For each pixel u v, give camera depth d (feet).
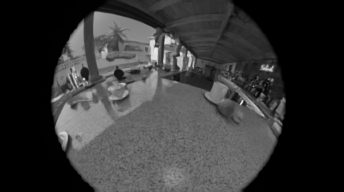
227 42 4.647
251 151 0.247
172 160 0.353
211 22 2.722
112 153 0.304
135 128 0.551
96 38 9.424
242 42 2.566
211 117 0.743
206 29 3.932
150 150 0.404
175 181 0.223
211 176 0.217
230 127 0.583
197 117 0.741
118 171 0.212
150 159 0.345
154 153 0.388
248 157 0.216
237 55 5.802
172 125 0.631
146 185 0.184
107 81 1.735
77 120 0.374
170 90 1.320
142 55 30.005
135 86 1.388
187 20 2.900
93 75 1.735
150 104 0.888
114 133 0.453
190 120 0.698
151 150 0.405
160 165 0.316
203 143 0.463
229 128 0.572
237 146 0.361
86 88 1.186
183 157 0.372
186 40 7.484
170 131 0.570
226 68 12.487
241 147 0.336
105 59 15.680
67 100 0.561
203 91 1.460
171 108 0.854
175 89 1.384
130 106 0.808
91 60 1.391
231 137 0.467
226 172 0.204
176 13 2.403
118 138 0.426
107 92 1.079
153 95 1.100
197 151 0.406
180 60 27.507
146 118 0.675
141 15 1.820
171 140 0.494
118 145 0.375
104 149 0.302
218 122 0.667
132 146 0.403
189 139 0.504
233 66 8.548
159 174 0.261
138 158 0.334
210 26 3.300
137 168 0.271
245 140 0.383
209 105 0.976
